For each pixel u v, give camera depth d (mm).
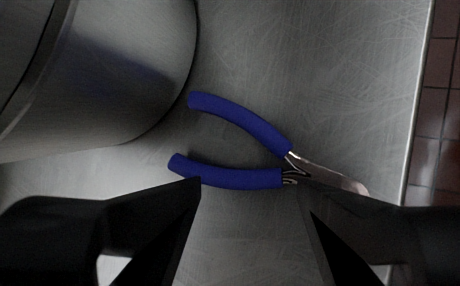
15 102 96
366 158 158
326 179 157
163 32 152
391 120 154
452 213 52
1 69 86
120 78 134
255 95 181
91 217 53
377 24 159
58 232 51
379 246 60
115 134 174
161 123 204
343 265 88
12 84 92
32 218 53
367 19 161
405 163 151
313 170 159
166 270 88
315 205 100
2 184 260
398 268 527
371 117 158
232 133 185
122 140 196
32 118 109
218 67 191
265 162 177
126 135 188
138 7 128
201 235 190
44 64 95
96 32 109
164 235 98
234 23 188
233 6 189
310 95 170
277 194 174
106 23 112
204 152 192
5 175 259
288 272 169
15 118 100
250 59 183
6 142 112
